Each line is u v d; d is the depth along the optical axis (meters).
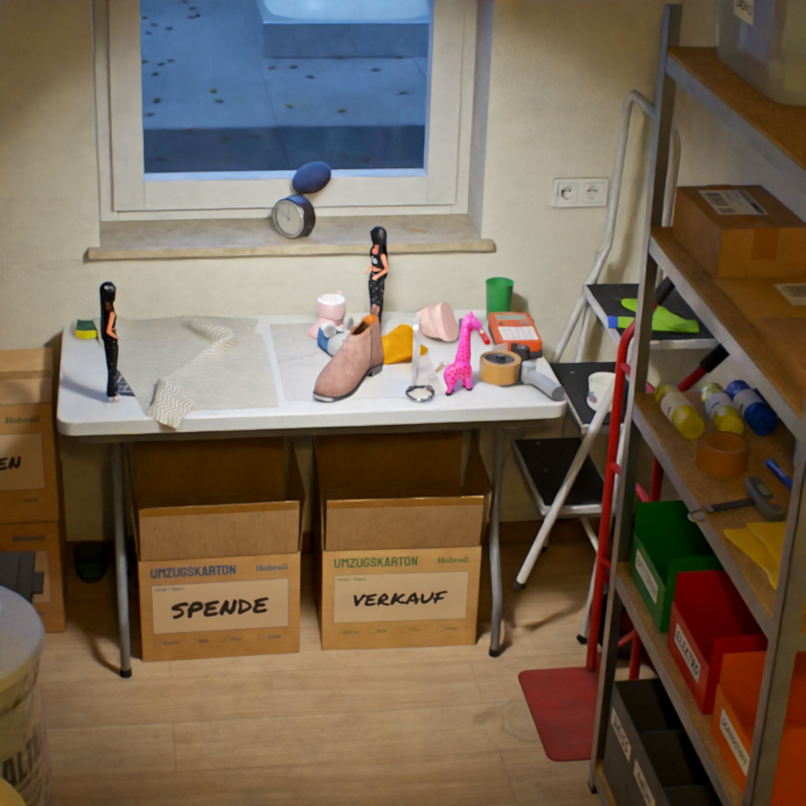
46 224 4.314
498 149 4.415
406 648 4.393
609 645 3.739
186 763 3.922
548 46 4.316
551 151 4.440
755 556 2.884
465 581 4.330
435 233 4.534
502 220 4.502
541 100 4.375
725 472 3.147
